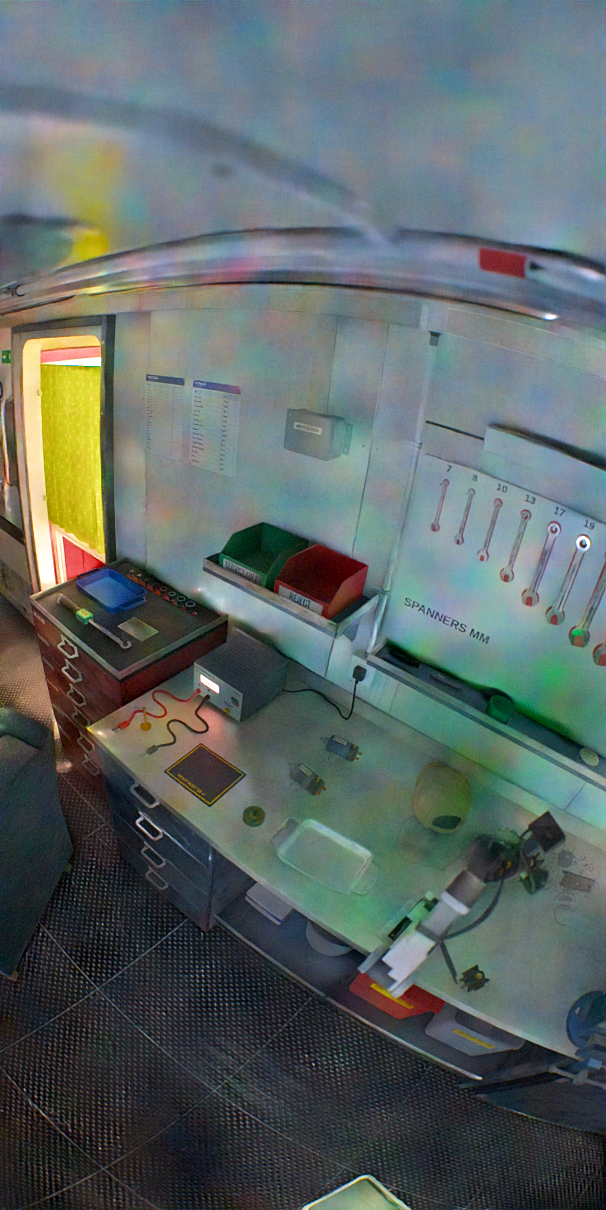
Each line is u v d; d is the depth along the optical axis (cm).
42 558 289.3
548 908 89.3
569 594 93.8
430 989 76.5
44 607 177.8
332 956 142.5
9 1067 97.2
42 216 21.4
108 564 204.8
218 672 147.2
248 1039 124.4
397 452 114.0
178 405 158.0
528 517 93.9
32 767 120.7
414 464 109.6
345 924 92.1
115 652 158.8
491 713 109.2
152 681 160.9
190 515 175.3
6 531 307.2
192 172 16.0
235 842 111.2
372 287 66.6
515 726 107.7
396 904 96.2
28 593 320.0
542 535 94.2
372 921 92.5
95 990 136.1
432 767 132.5
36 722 130.7
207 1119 92.7
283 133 11.1
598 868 96.7
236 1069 112.7
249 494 152.7
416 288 61.6
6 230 21.5
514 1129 69.9
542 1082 63.4
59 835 157.4
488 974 76.5
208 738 141.1
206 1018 131.5
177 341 147.1
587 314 35.6
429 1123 84.1
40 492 268.3
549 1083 61.0
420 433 105.3
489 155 9.1
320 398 117.9
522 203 12.2
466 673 120.7
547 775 112.9
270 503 148.4
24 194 16.5
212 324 135.0
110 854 192.7
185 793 123.2
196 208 22.7
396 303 93.0
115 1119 87.9
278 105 8.8
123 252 80.4
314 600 123.4
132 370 167.2
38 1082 95.0
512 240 37.9
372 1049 118.6
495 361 87.4
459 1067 95.3
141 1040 120.1
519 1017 64.5
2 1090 87.1
